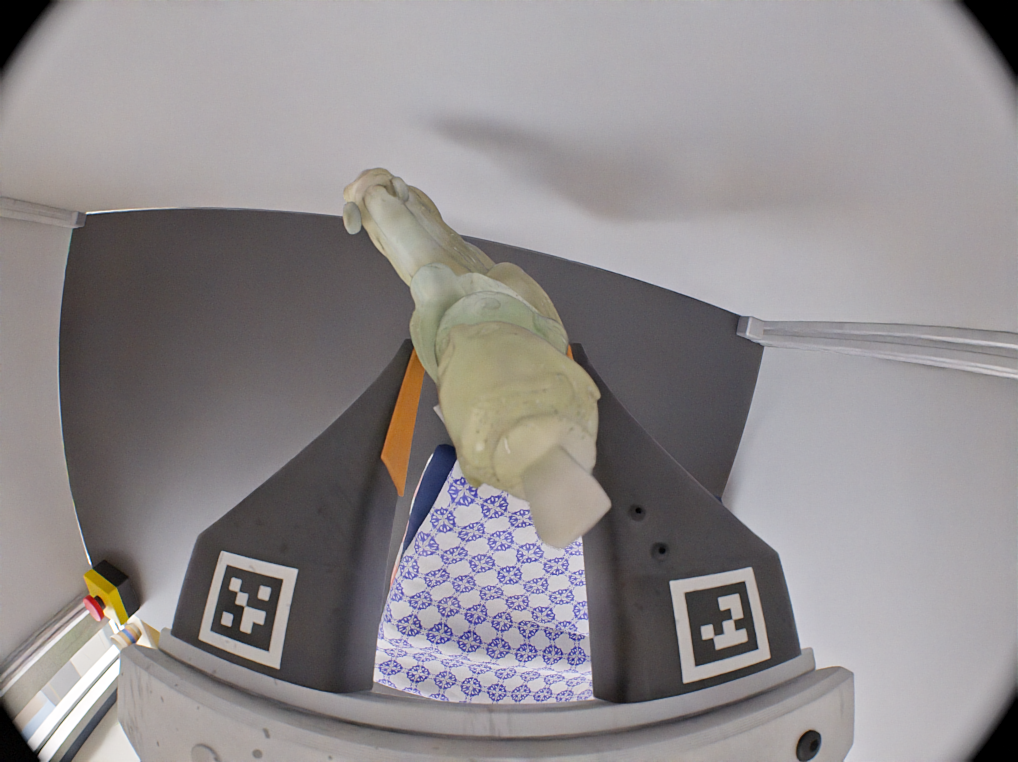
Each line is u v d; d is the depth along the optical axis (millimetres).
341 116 106
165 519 288
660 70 61
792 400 253
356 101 96
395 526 303
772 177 86
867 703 91
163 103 74
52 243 194
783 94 51
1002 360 64
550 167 130
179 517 289
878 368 168
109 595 247
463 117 103
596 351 291
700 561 56
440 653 262
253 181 181
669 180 114
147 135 96
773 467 260
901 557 119
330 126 114
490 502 247
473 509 244
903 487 133
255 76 74
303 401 281
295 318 271
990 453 74
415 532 267
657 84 66
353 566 56
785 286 177
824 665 139
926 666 66
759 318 280
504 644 272
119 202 204
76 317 243
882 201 64
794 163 73
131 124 81
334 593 51
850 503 173
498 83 81
